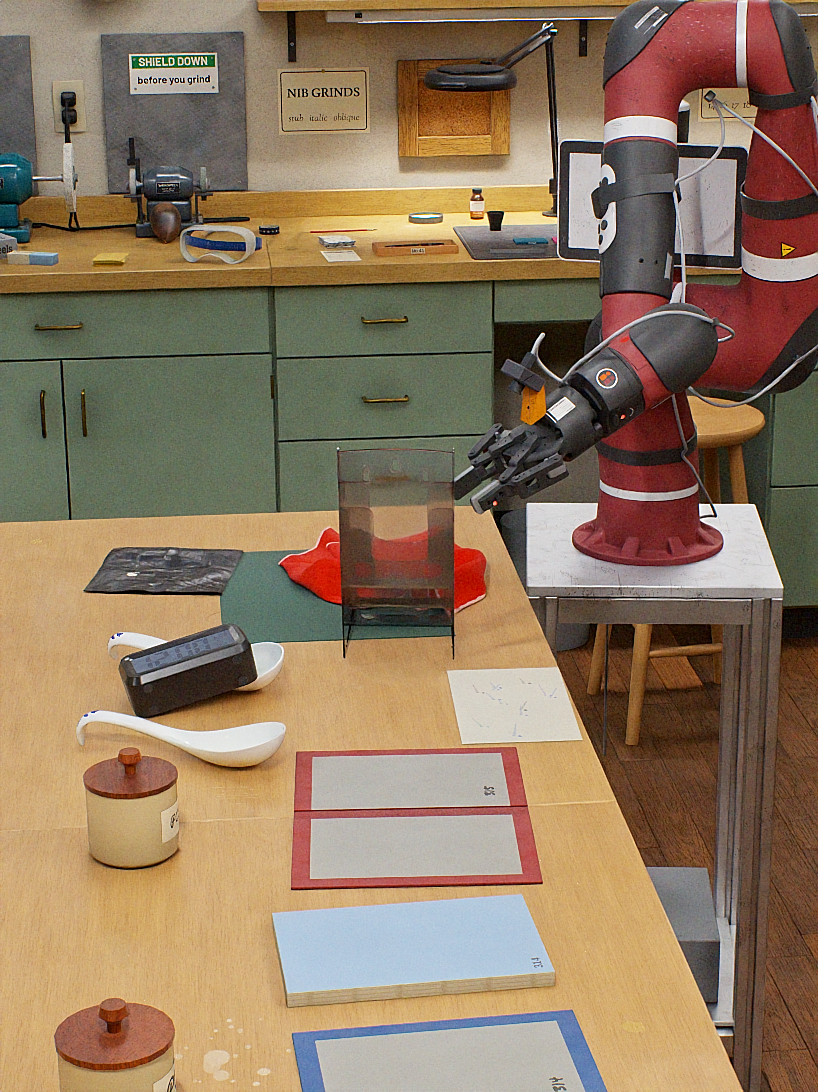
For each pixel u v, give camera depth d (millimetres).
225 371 4655
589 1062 1626
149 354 4629
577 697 4711
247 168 5135
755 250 2768
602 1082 1600
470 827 2008
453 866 1933
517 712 2271
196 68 5041
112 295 4583
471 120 5139
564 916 1849
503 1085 1597
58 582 2677
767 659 2958
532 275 4622
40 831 2014
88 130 5075
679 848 4015
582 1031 1673
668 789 4260
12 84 5016
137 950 1800
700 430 4315
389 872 1923
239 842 1989
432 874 1919
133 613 2569
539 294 4667
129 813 1916
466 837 1988
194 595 2627
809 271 2769
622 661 4910
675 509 3024
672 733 4521
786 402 4791
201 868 1940
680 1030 1673
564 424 2431
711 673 4836
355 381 4688
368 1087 1596
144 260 4649
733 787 3380
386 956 1760
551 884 1905
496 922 1813
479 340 4685
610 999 1718
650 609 2939
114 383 4641
